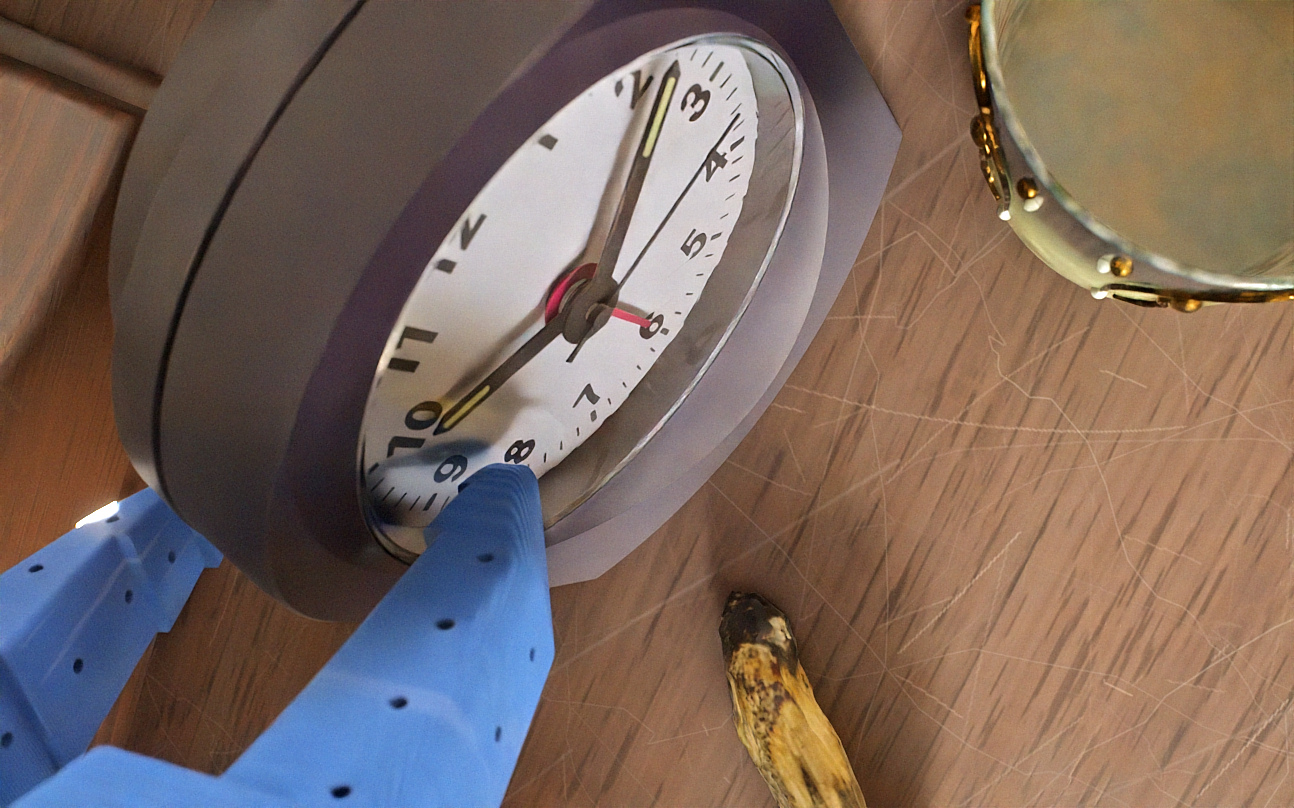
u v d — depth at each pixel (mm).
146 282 79
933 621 160
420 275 83
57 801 58
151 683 197
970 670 159
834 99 125
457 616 91
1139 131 144
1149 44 143
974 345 157
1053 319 154
